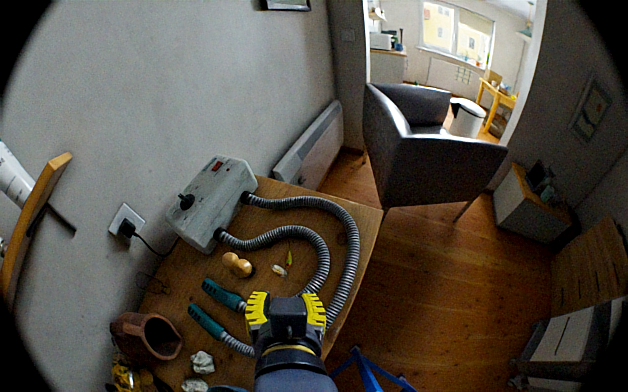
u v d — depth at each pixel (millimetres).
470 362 413
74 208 103
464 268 839
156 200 335
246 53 430
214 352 214
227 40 342
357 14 654
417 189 750
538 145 513
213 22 263
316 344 96
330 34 832
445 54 1893
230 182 357
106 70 92
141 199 290
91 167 141
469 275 799
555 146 366
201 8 199
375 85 946
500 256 786
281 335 85
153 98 243
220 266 338
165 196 360
